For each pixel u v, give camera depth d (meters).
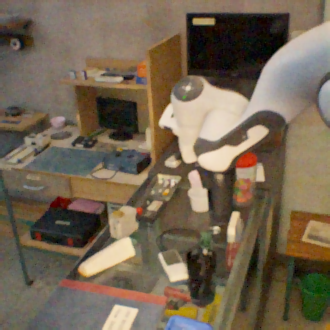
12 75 2.664
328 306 2.312
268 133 0.788
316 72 0.663
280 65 0.717
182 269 1.192
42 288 2.526
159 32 2.235
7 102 2.769
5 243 2.939
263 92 0.755
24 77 2.640
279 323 2.222
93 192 2.073
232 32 1.904
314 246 2.074
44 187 2.134
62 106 2.640
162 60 1.993
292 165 2.309
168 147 2.216
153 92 1.932
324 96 0.584
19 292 2.504
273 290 2.437
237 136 0.822
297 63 0.682
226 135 0.842
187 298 1.452
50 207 2.598
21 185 2.186
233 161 0.901
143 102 2.442
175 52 2.152
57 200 2.746
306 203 2.378
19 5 2.438
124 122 2.363
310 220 2.260
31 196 3.067
